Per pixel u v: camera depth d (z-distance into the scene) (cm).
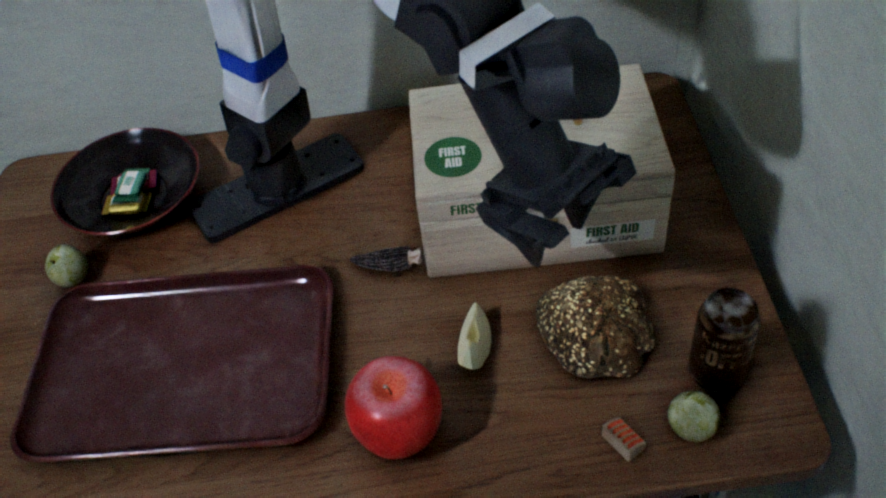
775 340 89.4
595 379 88.3
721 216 100.3
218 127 119.9
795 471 80.7
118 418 89.5
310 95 117.6
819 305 88.6
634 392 87.0
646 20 114.4
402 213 104.8
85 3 104.8
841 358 85.2
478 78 69.8
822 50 80.5
